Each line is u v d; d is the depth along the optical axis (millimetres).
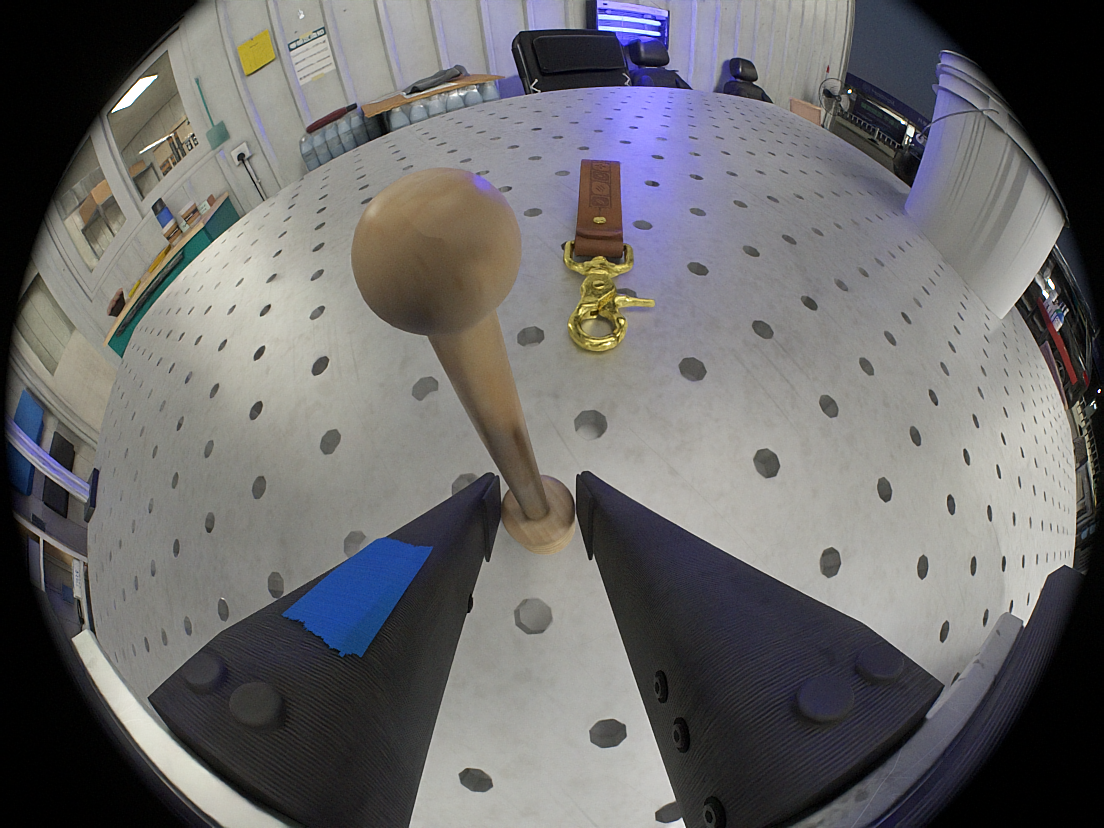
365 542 126
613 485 120
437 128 360
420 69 905
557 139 282
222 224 808
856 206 238
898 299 165
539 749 78
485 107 406
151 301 651
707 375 139
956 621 64
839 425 124
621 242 165
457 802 65
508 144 283
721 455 122
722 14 857
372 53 713
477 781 76
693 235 187
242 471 130
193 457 136
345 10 422
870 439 119
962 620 62
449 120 380
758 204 212
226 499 123
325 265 202
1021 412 105
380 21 568
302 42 456
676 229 190
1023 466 84
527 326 156
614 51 797
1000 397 118
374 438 134
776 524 108
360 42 628
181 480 128
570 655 95
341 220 237
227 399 153
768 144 311
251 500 122
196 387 164
